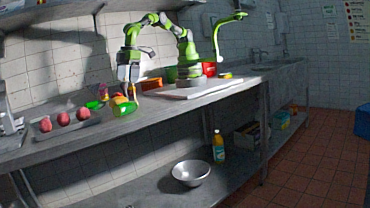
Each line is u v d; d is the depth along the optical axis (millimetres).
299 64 1803
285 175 1467
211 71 1503
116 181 1344
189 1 1334
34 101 954
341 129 1905
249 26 2290
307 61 2020
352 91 2253
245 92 2281
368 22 1709
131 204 1078
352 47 2089
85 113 717
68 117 696
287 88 1601
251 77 1215
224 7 1976
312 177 1310
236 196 1375
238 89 1038
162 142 1594
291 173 1467
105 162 1289
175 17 1589
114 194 1216
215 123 1979
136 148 1447
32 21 821
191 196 1137
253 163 1379
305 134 2088
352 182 1017
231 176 1279
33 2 857
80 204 1082
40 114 969
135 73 688
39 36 935
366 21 1735
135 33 686
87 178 1197
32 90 941
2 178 756
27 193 880
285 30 2797
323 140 1819
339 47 2283
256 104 2465
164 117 756
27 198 873
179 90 1021
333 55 2409
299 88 1838
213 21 1739
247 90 2307
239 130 1777
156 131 1552
